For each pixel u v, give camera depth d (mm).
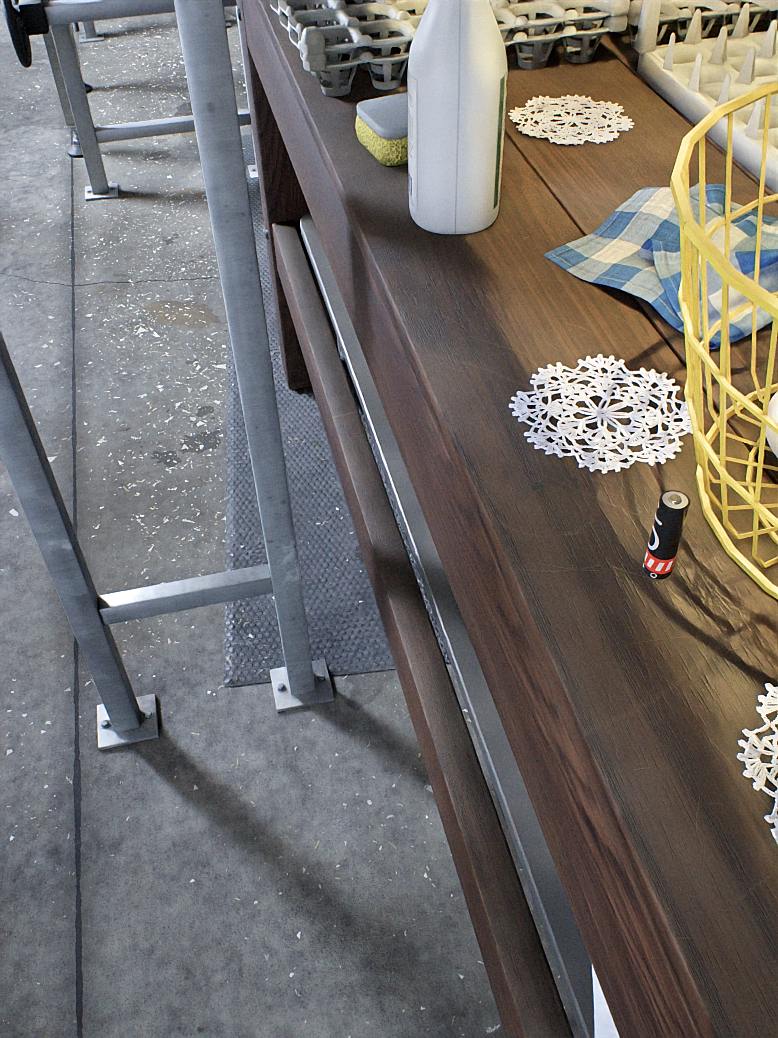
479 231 726
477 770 862
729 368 546
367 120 804
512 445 552
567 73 937
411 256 703
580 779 438
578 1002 705
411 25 903
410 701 982
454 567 627
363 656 1381
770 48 889
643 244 664
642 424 560
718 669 439
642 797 395
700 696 429
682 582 476
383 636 1405
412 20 915
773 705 425
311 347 1329
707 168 788
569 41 946
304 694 1336
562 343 621
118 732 1301
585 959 726
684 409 568
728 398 577
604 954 451
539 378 596
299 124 982
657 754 409
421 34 649
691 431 553
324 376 1280
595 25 1029
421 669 941
